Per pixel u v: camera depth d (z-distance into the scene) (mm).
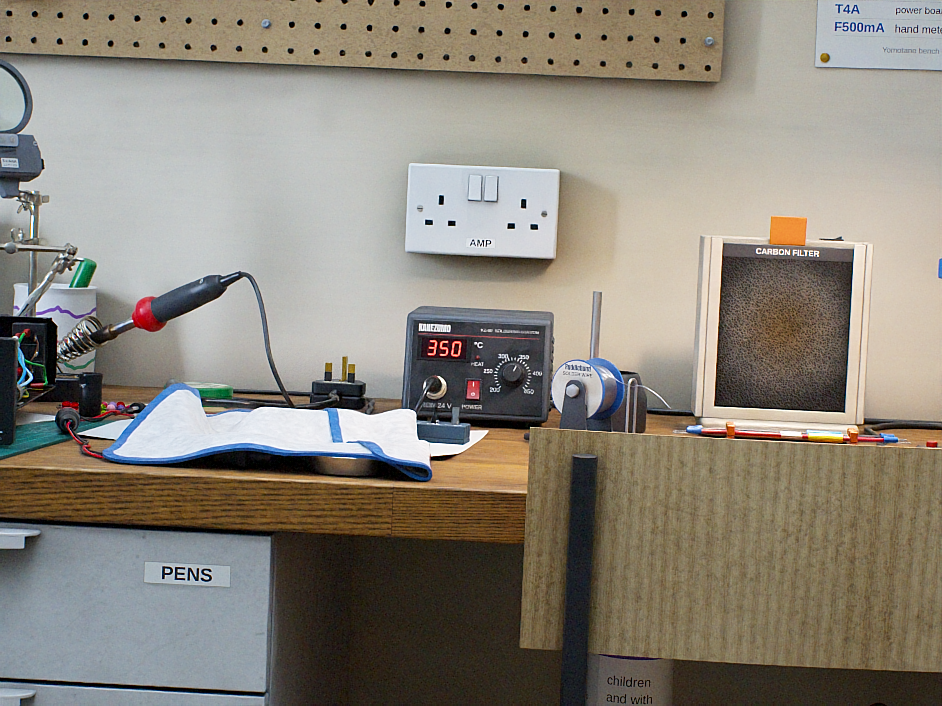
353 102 2086
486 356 1868
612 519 1402
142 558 1488
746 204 2073
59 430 1676
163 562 1487
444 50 2055
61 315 2028
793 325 1876
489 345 1870
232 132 2094
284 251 2100
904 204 2065
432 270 2093
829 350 1876
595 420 1788
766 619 1401
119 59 2095
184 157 2098
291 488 1473
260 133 2093
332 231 2096
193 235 2103
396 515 1470
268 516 1475
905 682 2098
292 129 2091
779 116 2066
